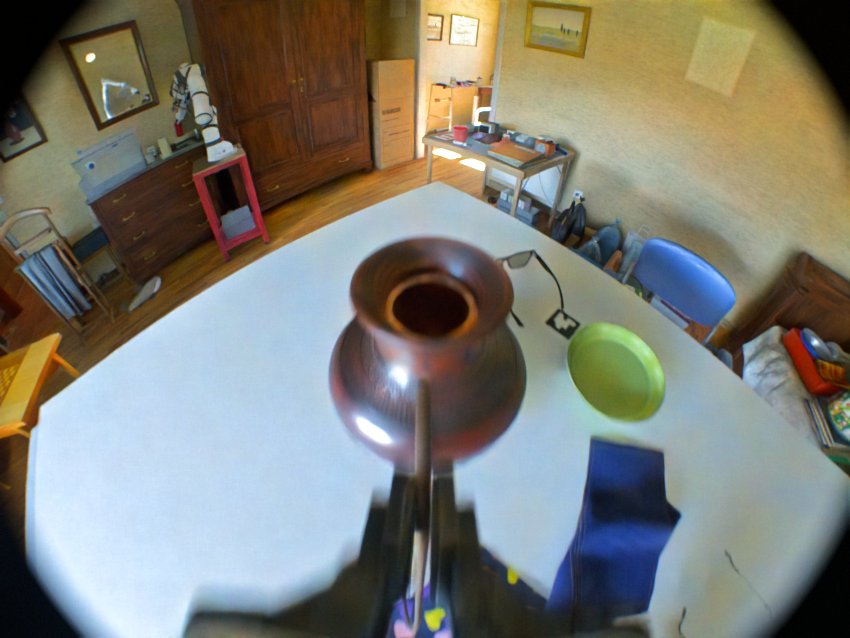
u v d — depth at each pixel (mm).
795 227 1072
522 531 339
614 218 2173
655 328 573
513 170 1622
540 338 551
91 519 264
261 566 288
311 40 1737
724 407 437
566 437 428
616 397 463
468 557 64
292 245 719
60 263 1174
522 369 322
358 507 360
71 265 1258
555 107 1970
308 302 595
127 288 1932
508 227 785
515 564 309
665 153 1568
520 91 2078
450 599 59
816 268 798
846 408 550
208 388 458
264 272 654
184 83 1224
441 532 71
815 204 916
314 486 374
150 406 418
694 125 1300
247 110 1796
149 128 1606
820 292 834
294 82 1885
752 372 1077
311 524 338
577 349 527
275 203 2491
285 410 446
